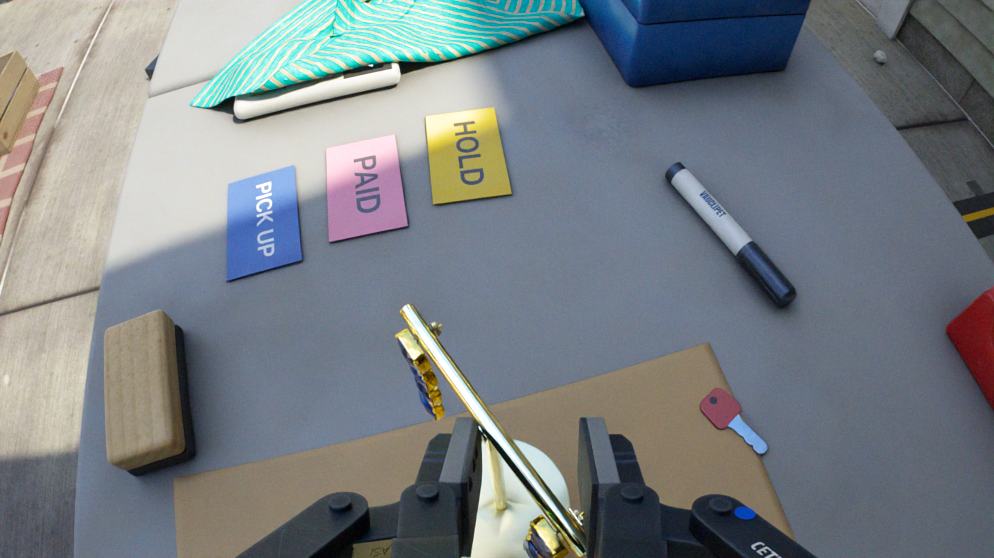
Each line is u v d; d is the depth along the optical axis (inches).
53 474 40.20
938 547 10.77
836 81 19.92
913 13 65.78
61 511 38.48
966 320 12.96
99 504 12.01
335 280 15.49
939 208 16.37
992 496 11.23
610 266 15.47
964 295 14.51
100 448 12.83
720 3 16.98
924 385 13.07
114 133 63.78
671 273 15.29
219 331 14.70
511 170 17.48
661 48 18.18
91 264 52.41
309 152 18.27
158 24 78.03
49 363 46.12
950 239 15.66
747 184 16.98
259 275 15.67
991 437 12.08
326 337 14.54
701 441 12.72
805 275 15.11
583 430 5.84
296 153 18.28
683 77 19.49
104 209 56.58
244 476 12.53
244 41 22.34
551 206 16.66
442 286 15.28
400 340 6.47
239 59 21.41
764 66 19.75
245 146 18.63
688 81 19.74
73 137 64.20
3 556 35.87
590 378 13.72
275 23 22.78
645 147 17.90
